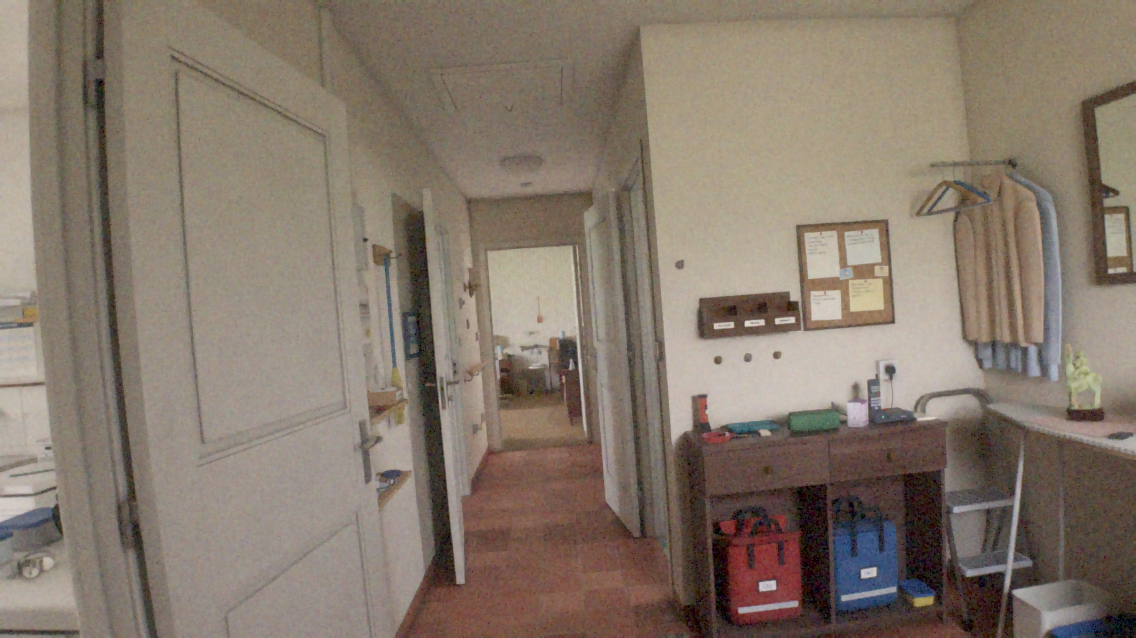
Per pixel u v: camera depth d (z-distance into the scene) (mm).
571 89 3277
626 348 3657
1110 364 1986
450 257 4815
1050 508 2297
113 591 996
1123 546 1947
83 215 983
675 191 2606
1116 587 1974
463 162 4700
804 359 2639
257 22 1687
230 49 1280
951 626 2352
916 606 2418
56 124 971
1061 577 2097
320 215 1648
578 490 4773
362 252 2325
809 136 2624
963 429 2673
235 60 1297
